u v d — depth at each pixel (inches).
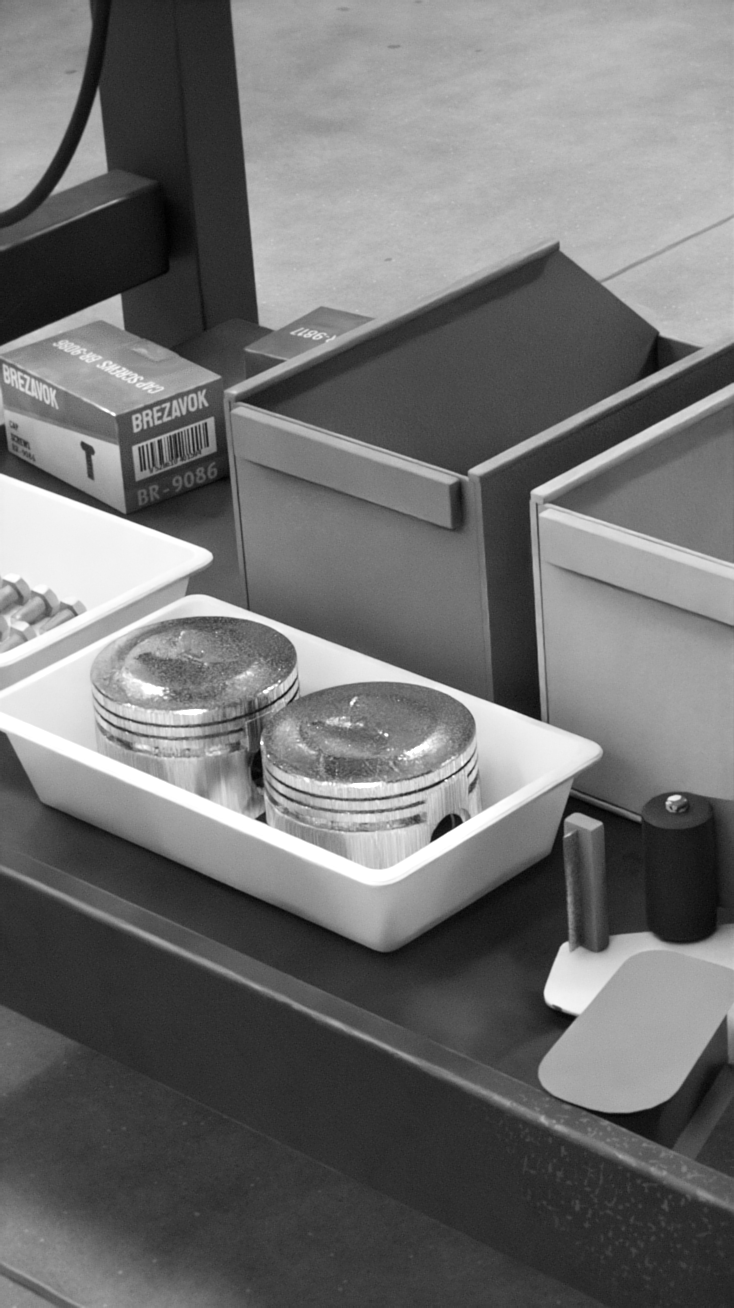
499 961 54.91
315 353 62.08
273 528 61.46
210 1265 61.42
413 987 54.45
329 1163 52.51
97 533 65.00
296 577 61.53
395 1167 51.48
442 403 64.93
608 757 57.96
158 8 74.24
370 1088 51.19
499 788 58.04
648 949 54.48
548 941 55.30
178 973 53.29
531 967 54.71
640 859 57.16
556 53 113.07
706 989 51.28
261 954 55.50
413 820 55.67
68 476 70.31
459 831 54.74
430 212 102.23
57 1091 66.15
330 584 60.99
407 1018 53.74
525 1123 49.14
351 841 55.54
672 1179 47.61
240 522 62.01
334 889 55.02
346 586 60.74
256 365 70.42
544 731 57.24
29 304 74.04
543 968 54.66
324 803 55.39
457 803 55.93
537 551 57.31
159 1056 54.41
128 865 58.01
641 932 55.34
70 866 58.10
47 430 70.37
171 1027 53.92
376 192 103.84
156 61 74.88
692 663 55.90
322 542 60.73
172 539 63.93
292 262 99.70
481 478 57.61
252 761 58.21
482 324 65.13
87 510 65.17
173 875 57.66
